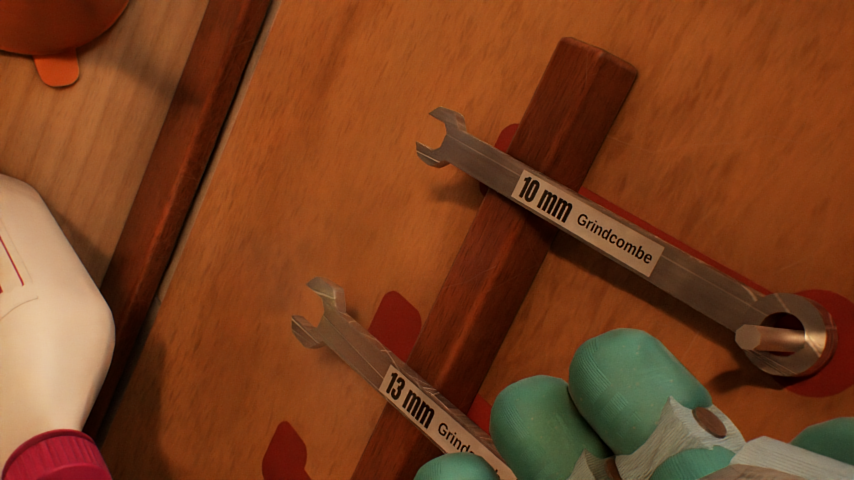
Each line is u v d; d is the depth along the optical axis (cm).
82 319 42.7
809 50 26.5
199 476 47.8
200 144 55.2
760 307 24.2
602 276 30.5
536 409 15.7
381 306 39.0
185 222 57.7
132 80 56.5
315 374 41.8
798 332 23.3
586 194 31.6
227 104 55.0
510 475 29.0
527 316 32.7
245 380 46.2
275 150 48.1
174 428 50.7
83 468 37.8
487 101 36.4
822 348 23.1
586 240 28.2
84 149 56.7
